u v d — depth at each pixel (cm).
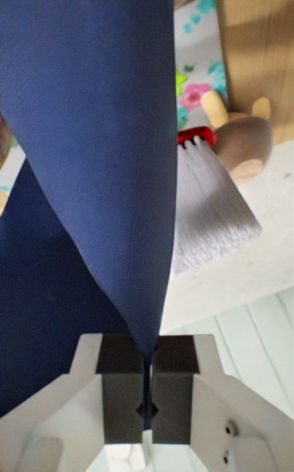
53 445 6.1
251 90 35.6
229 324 115.9
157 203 10.4
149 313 9.1
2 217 13.1
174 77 12.8
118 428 8.4
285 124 41.2
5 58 9.6
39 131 9.2
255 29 30.3
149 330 8.9
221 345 113.6
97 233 8.9
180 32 28.0
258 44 31.5
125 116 9.6
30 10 9.2
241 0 27.9
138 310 8.9
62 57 9.1
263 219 70.3
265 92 36.3
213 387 7.6
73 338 10.7
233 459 5.9
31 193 14.5
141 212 9.7
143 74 10.2
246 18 29.2
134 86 9.9
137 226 9.5
